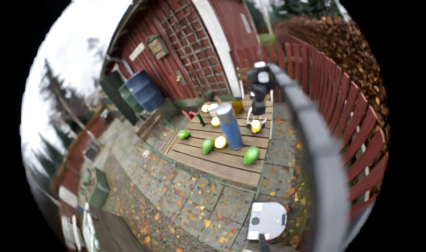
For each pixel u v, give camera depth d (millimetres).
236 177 495
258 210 726
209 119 880
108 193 1741
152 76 2519
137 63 2306
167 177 1550
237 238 704
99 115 6566
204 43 1402
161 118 1360
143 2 852
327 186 65
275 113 1560
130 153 2472
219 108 460
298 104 156
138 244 802
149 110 2426
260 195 932
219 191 1143
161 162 1819
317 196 73
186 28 1272
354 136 225
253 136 621
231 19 1532
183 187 1342
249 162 484
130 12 858
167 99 2590
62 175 2315
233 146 572
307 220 475
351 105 237
